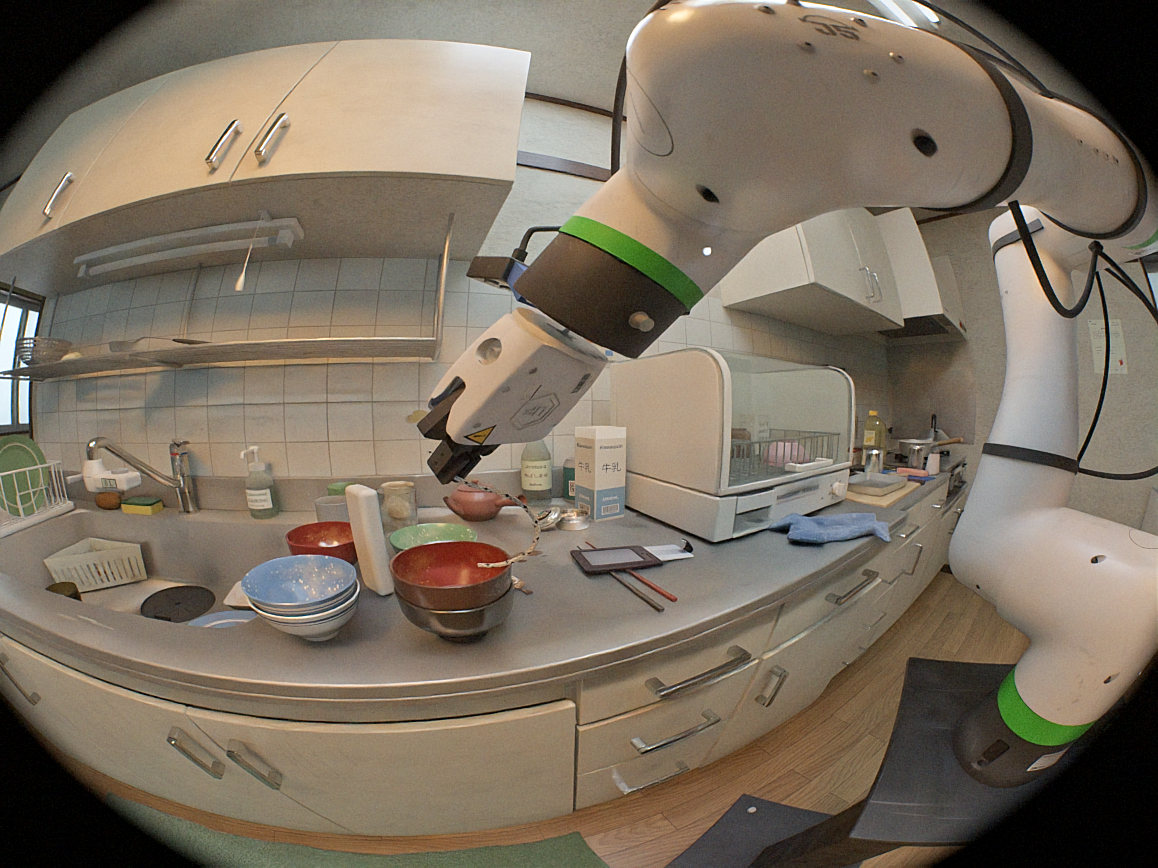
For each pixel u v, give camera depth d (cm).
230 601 42.5
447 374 23.1
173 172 22.5
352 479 69.1
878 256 95.6
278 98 26.3
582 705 28.8
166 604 34.5
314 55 24.9
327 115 31.5
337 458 69.4
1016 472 16.4
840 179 6.4
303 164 32.5
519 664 24.9
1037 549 10.9
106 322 41.0
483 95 40.7
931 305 89.7
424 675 22.0
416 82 35.6
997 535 16.4
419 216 53.7
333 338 49.4
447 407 23.2
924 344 137.9
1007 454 17.8
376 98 33.9
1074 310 6.2
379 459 73.0
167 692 12.2
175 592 39.6
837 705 57.9
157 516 44.1
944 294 90.5
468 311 78.5
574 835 25.2
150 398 49.9
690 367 56.6
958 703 10.7
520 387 22.0
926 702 13.5
